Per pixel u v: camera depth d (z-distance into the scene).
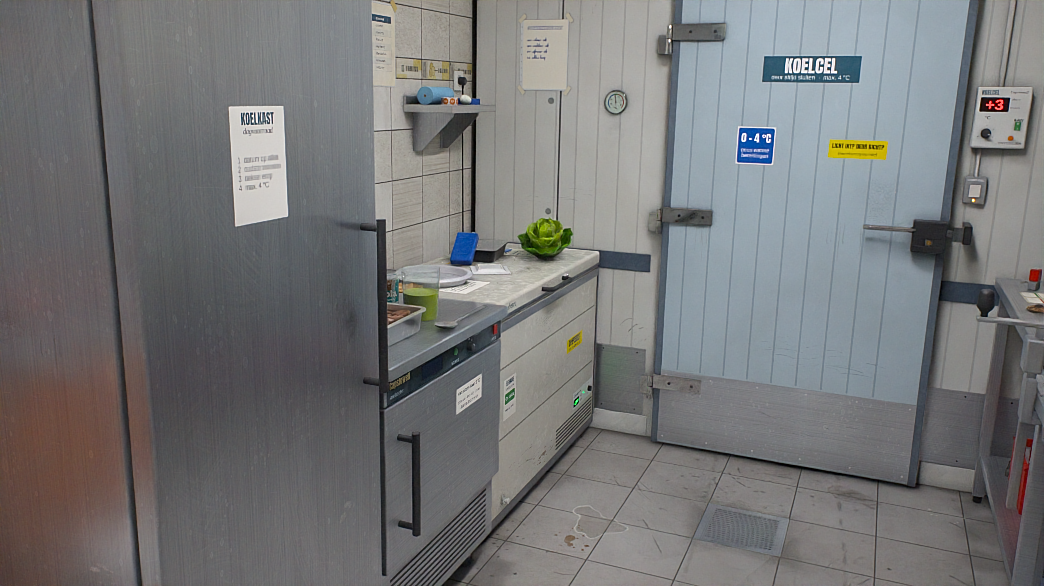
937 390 3.525
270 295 1.672
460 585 2.816
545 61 3.891
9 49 1.380
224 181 1.524
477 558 2.978
